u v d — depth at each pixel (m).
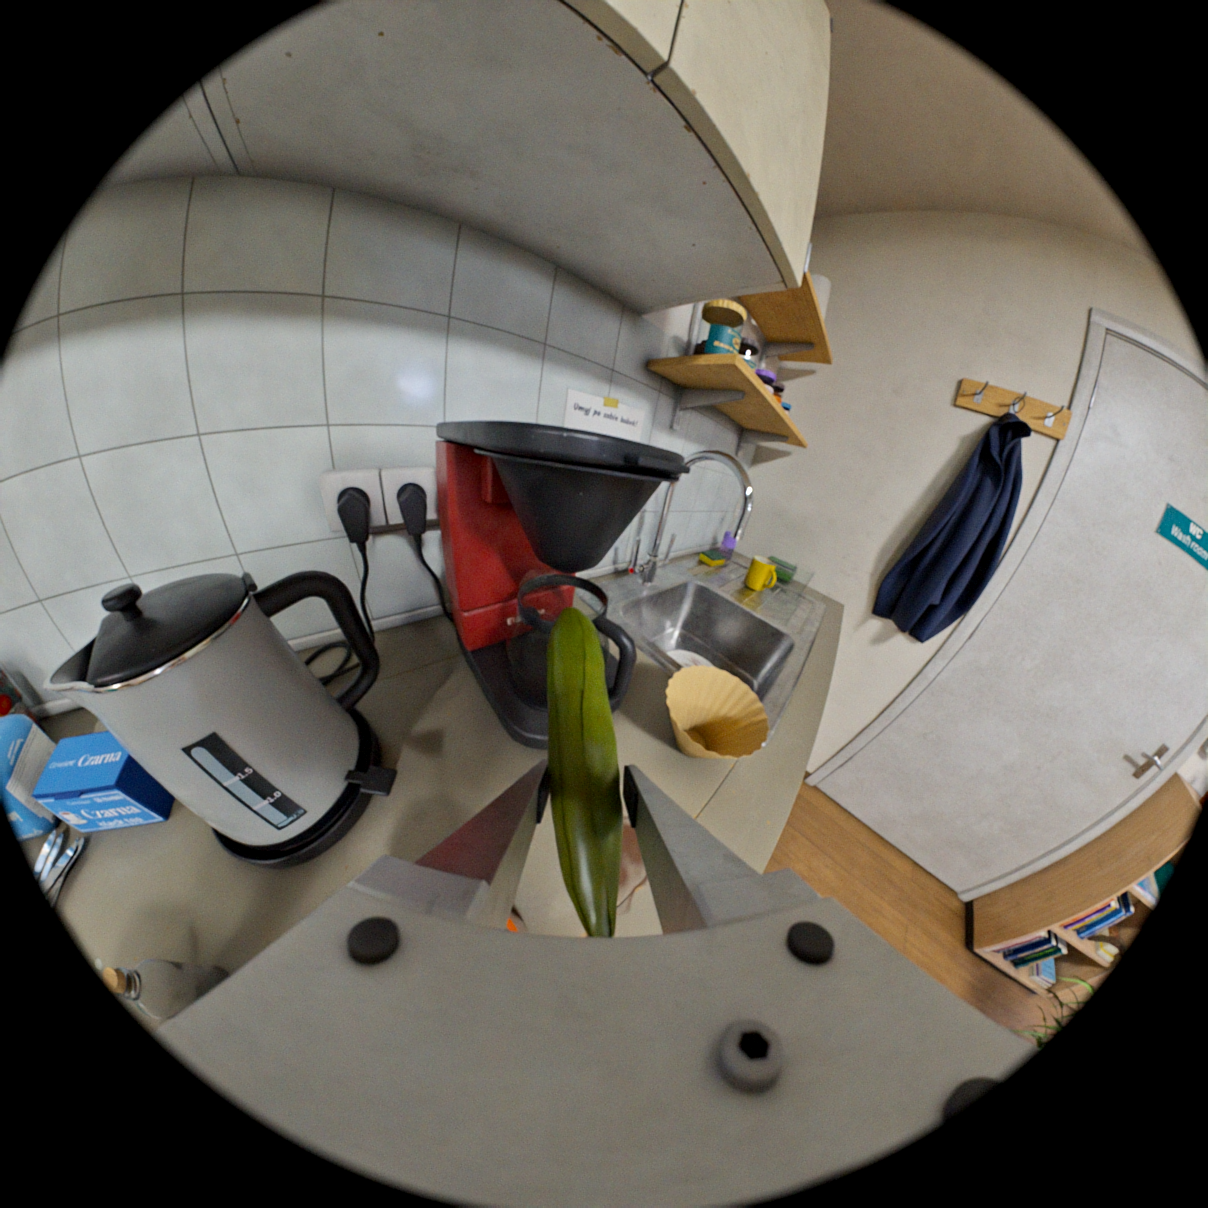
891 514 0.679
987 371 0.348
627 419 0.518
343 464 0.257
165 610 0.068
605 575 0.704
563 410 0.423
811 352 0.642
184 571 0.158
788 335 0.602
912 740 0.677
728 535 0.975
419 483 0.300
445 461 0.222
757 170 0.105
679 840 0.057
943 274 0.324
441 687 0.319
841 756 0.890
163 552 0.134
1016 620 0.413
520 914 0.139
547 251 0.251
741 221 0.155
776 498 0.982
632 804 0.092
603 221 0.191
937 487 0.552
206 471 0.149
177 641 0.064
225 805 0.077
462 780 0.227
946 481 0.527
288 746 0.120
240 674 0.096
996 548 0.413
